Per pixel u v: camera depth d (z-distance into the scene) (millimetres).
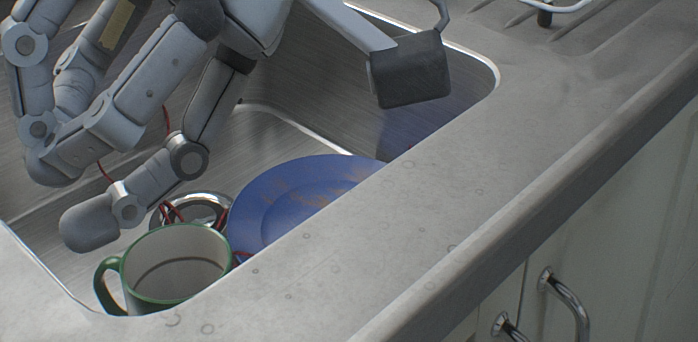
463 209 496
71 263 697
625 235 768
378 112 783
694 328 1194
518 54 671
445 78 252
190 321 420
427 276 444
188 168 290
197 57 245
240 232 706
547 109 595
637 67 647
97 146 248
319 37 815
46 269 459
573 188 528
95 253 708
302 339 408
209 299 433
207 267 607
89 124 242
